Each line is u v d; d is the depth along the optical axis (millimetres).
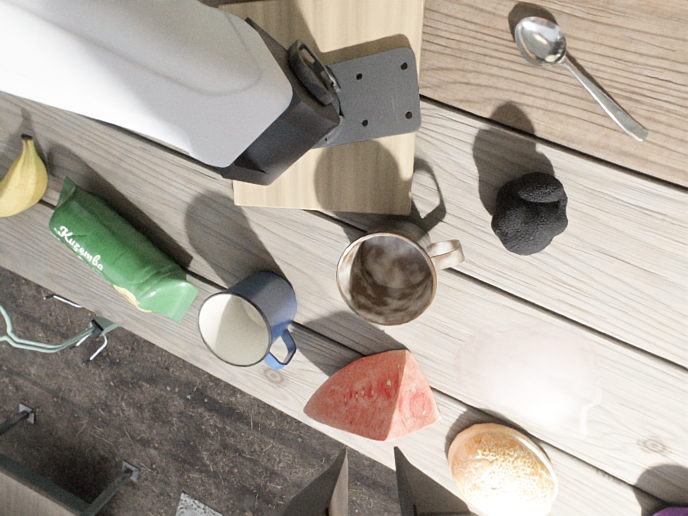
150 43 118
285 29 318
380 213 345
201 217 419
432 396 400
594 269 320
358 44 306
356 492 1486
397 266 367
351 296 314
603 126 288
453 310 367
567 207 311
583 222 311
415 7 286
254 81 159
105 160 433
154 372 1614
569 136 296
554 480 377
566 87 287
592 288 325
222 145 182
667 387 332
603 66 277
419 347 390
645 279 311
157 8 126
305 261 398
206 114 156
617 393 346
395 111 304
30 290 1680
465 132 316
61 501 1672
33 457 2090
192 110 150
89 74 115
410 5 287
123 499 1972
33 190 445
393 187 333
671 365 328
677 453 348
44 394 1891
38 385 1883
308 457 1503
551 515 406
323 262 392
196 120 156
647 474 361
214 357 478
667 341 321
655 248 302
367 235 284
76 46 106
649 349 327
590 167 298
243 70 154
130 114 138
